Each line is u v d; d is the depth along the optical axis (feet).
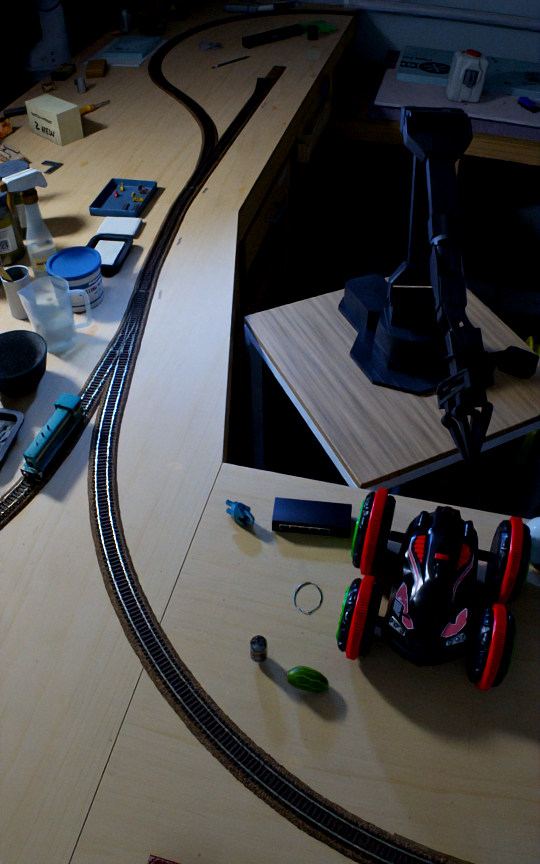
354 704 2.767
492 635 2.626
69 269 4.377
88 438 3.760
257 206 5.936
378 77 9.053
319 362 4.331
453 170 3.382
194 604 3.083
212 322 4.435
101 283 4.527
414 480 8.041
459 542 2.916
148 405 3.931
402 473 3.779
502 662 2.604
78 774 2.557
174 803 2.492
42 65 9.459
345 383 4.204
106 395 3.956
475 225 11.586
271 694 2.799
